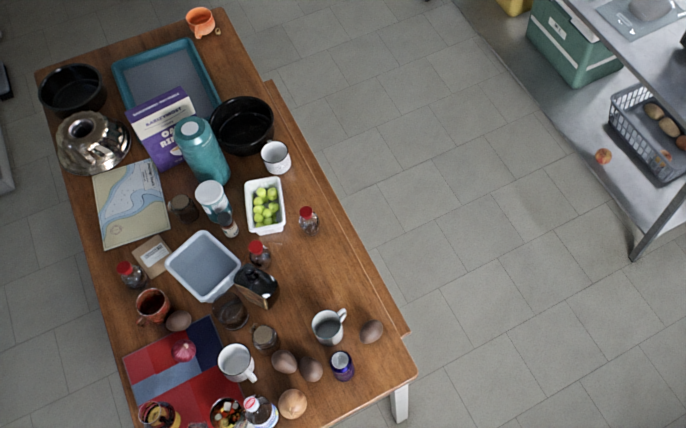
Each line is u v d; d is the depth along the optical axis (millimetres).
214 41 2365
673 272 2657
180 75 2269
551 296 2601
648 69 2076
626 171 2668
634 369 2440
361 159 2967
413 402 2375
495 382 2414
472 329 2526
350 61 3298
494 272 2658
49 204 2838
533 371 2437
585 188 2880
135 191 2007
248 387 1685
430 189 2878
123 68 2287
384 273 2656
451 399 2381
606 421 2338
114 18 3470
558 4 2721
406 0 3544
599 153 2649
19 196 2861
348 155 2979
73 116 2034
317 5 3523
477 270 2663
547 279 2641
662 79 2053
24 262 2686
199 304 1810
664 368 2442
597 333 2517
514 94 3178
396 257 2696
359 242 2236
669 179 2607
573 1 2249
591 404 2370
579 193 2866
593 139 2758
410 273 2656
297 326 1775
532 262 2683
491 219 2794
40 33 3410
